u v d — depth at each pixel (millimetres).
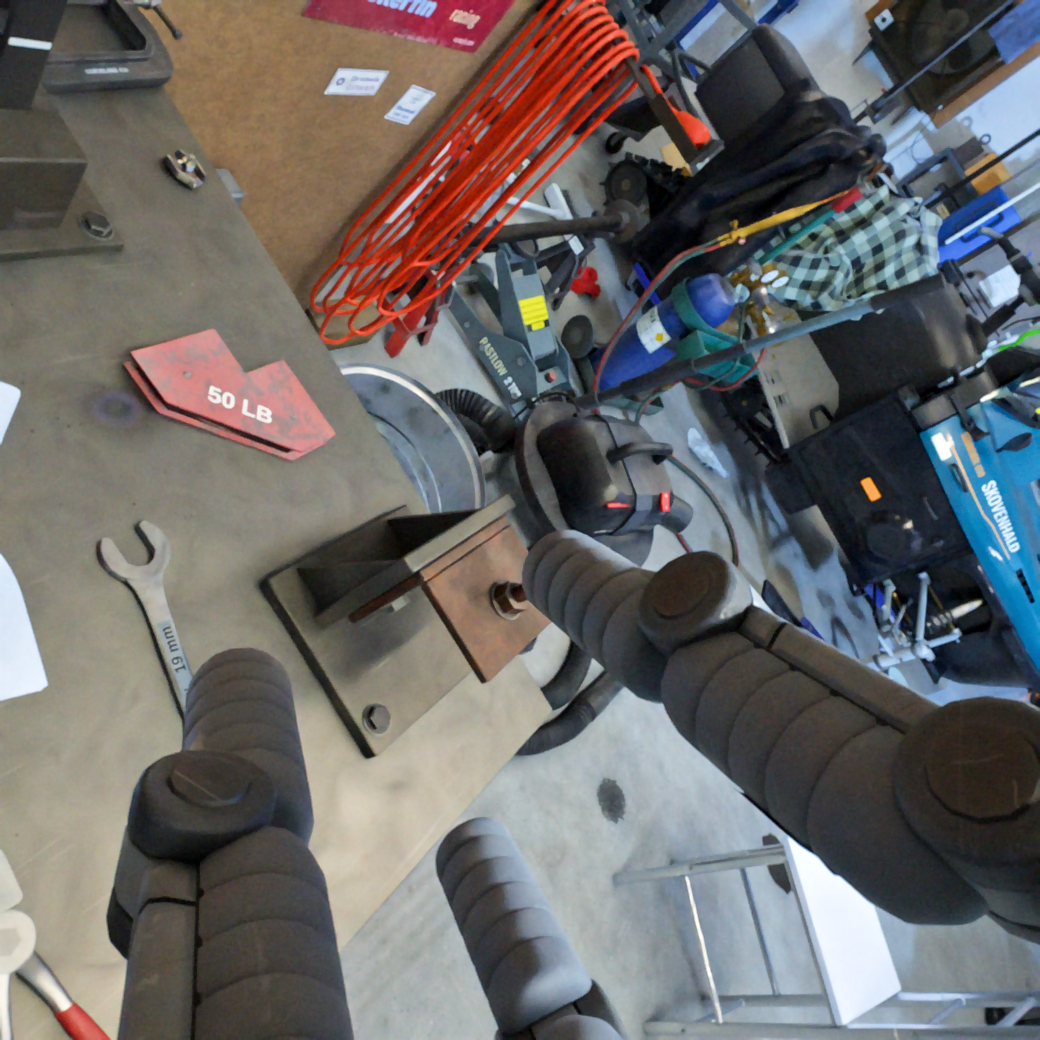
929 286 1641
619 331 2424
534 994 113
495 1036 115
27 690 396
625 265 3329
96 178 565
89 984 365
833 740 74
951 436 2412
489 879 131
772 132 2697
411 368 2060
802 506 2784
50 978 348
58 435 465
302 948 67
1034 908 60
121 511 472
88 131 578
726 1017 1833
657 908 1831
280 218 1317
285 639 510
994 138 4666
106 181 570
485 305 2438
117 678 430
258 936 66
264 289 632
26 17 406
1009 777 60
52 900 368
